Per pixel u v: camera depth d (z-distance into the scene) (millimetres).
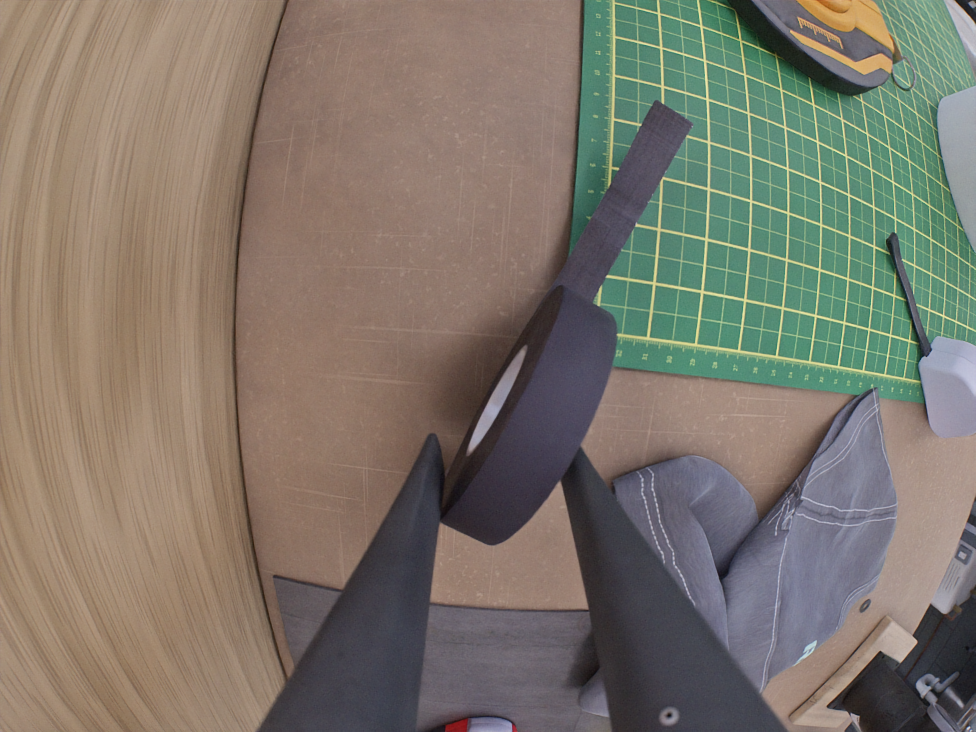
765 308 182
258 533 210
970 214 149
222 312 184
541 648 215
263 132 177
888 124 159
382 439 199
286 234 185
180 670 127
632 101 169
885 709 161
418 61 171
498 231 183
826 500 196
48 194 70
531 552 206
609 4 159
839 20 124
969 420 141
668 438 196
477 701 224
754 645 184
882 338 182
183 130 127
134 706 88
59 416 86
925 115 153
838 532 198
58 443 84
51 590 69
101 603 91
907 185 165
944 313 176
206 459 174
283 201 182
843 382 186
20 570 58
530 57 169
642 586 70
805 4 127
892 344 182
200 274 162
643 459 198
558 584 209
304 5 164
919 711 127
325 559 211
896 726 135
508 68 171
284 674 233
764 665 191
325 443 200
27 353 71
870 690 193
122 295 114
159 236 129
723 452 197
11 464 63
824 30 131
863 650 217
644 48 163
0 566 50
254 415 199
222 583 178
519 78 171
